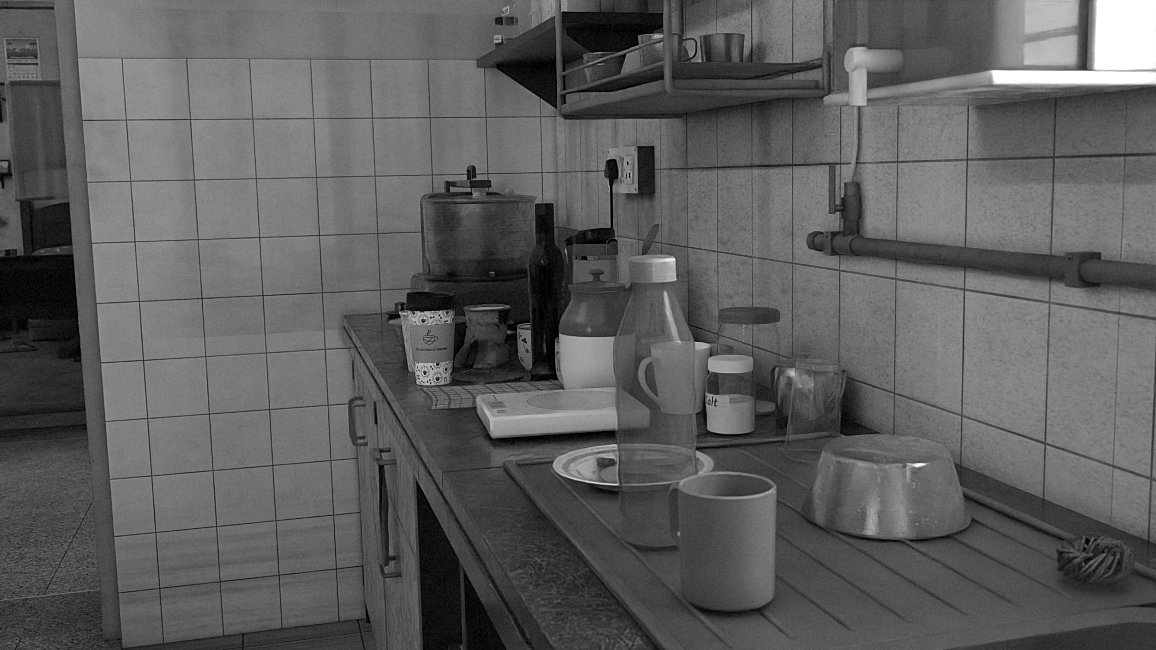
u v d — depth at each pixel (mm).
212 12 2843
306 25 2907
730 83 1587
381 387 2073
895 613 903
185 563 2974
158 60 2815
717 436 1532
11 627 3114
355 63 2943
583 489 1280
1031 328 1219
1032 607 911
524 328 2054
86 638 3027
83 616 3182
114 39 2790
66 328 8849
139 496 2923
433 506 1441
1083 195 1130
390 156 2994
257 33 2877
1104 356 1114
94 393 2929
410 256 3039
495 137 3063
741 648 845
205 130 2863
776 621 887
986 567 1004
